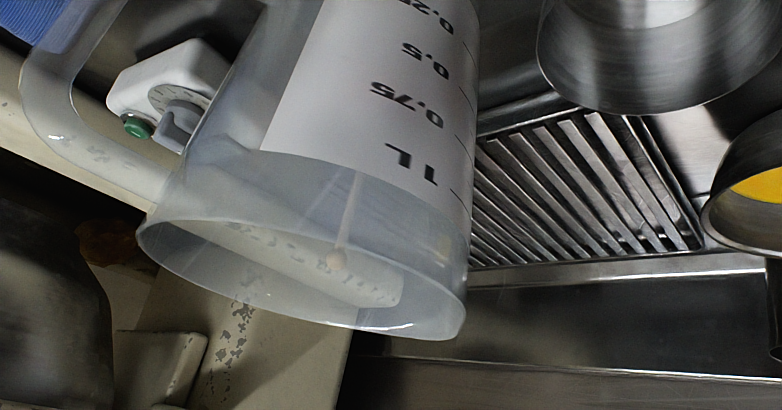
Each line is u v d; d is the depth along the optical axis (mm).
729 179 255
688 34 219
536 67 270
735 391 405
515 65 272
